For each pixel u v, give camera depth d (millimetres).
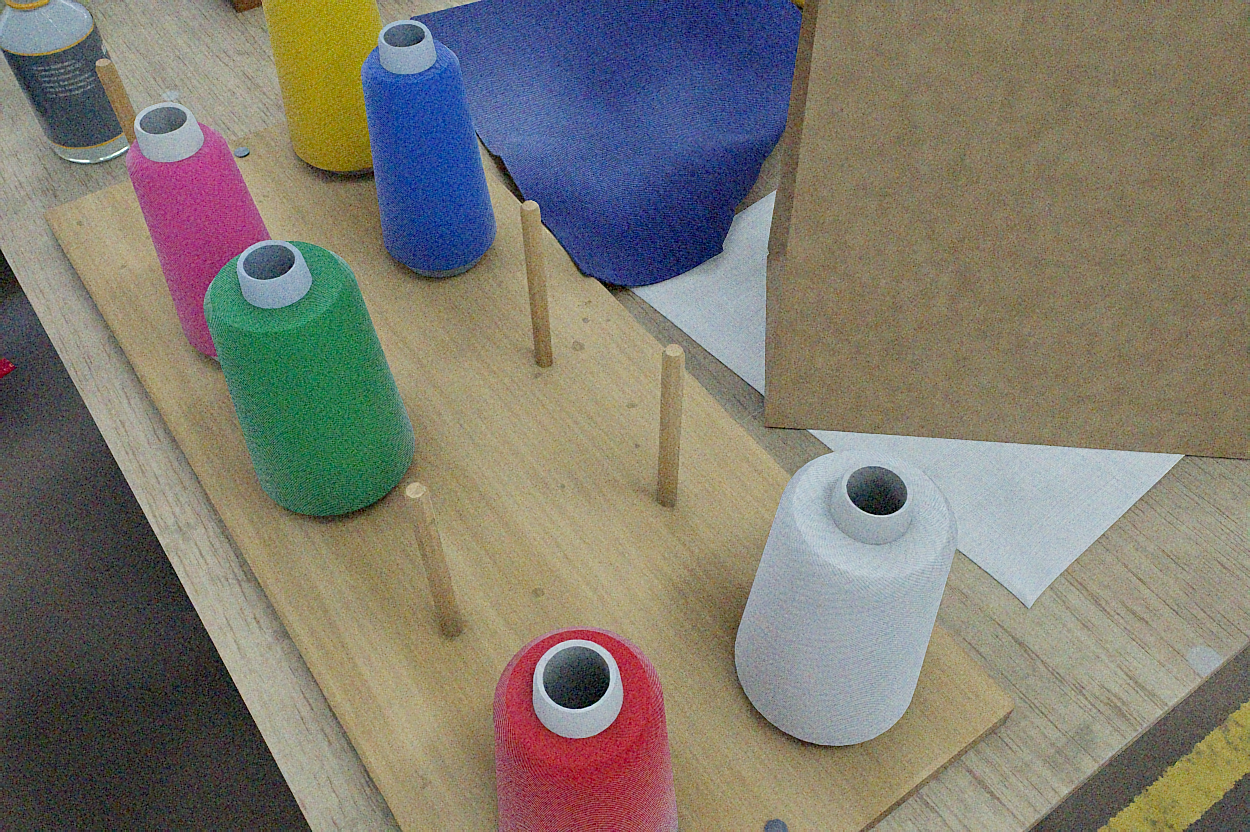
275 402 380
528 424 468
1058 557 446
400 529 436
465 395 478
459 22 688
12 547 1393
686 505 442
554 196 577
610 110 632
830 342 454
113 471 1465
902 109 385
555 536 433
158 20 691
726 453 458
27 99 577
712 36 668
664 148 606
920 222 413
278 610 415
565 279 523
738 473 452
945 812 384
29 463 1474
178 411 474
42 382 1562
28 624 1326
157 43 676
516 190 591
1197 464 476
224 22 690
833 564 304
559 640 290
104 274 526
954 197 404
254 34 682
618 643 289
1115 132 382
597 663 283
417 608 414
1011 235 413
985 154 393
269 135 591
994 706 389
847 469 311
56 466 1471
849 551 306
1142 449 478
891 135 392
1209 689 1268
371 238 541
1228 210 398
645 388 481
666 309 534
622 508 441
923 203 407
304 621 411
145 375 486
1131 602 435
